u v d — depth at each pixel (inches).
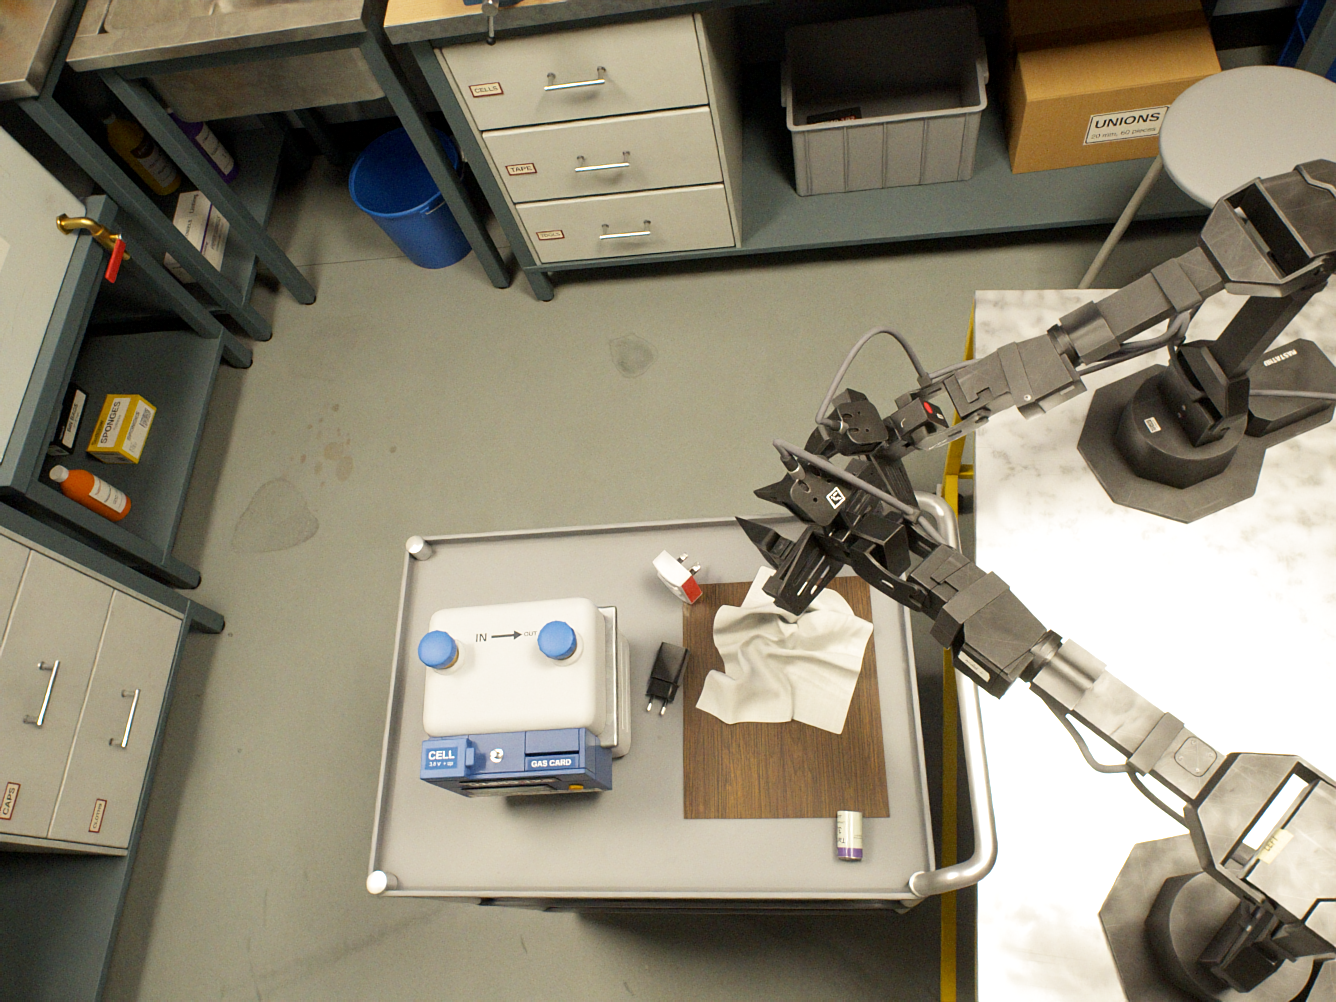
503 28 66.83
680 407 90.43
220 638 90.19
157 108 80.86
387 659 86.04
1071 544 48.19
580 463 90.13
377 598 88.65
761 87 96.30
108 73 76.37
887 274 91.79
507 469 91.40
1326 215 33.43
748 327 92.46
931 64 89.44
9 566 67.44
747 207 90.75
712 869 43.83
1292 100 63.43
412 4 67.39
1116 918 41.20
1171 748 28.34
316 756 83.72
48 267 76.42
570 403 92.96
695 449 88.38
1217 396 42.81
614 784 46.18
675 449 88.78
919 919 69.81
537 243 89.78
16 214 73.63
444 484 92.10
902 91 92.31
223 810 83.41
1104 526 48.23
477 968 74.32
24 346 73.87
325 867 79.72
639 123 75.87
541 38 69.03
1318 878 26.07
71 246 78.81
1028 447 50.63
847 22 85.86
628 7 64.84
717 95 74.76
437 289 101.75
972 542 79.94
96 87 105.97
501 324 98.31
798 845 43.53
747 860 43.69
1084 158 84.56
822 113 92.07
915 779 43.65
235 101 80.05
